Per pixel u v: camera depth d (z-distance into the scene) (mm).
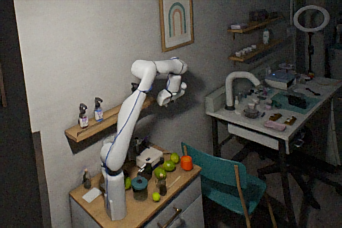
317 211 2323
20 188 1612
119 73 1678
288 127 1997
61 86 1416
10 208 1837
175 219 1452
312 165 2769
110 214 1278
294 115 2097
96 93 1569
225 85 2521
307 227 2199
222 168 1636
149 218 1316
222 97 2361
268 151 2962
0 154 1838
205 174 1725
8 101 1527
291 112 2202
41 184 1374
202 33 2255
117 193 1259
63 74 1420
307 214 2288
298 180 2432
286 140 1964
